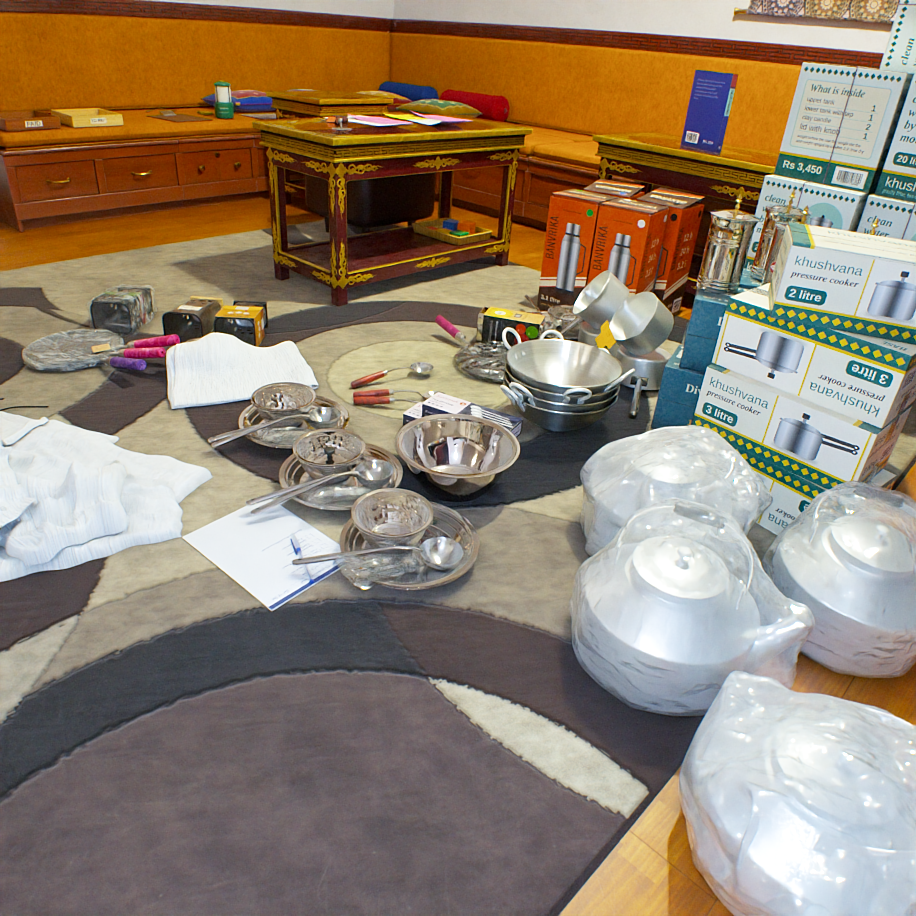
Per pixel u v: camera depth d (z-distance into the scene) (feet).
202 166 12.297
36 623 3.852
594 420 5.912
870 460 4.500
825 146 6.358
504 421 5.679
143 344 6.719
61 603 3.999
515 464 5.658
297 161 8.156
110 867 2.758
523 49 14.247
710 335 5.801
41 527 4.199
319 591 4.244
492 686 3.708
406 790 3.158
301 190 12.798
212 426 5.862
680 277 8.776
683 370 5.979
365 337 7.756
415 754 3.323
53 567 4.227
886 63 6.011
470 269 10.270
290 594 4.189
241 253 10.257
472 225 10.345
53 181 10.662
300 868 2.821
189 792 3.069
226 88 12.393
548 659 3.896
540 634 4.058
